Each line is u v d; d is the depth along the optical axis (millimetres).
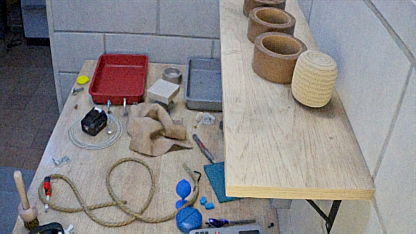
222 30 913
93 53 1864
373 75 595
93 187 1236
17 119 2899
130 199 1214
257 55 761
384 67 557
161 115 1428
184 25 1796
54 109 3031
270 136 637
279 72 747
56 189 1212
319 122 675
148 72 1771
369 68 611
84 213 1153
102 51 1859
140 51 1862
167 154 1381
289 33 854
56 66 1895
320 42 879
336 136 650
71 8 1742
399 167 495
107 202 1181
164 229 1139
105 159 1336
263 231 1159
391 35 539
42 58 3604
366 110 617
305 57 679
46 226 1057
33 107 3029
